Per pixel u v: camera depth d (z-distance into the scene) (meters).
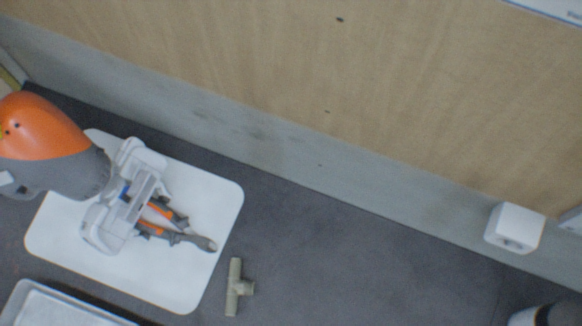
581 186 0.815
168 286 1.247
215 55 0.874
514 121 0.725
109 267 1.256
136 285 1.247
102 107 1.347
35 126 1.048
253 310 1.240
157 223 1.281
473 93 0.703
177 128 1.277
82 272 1.253
